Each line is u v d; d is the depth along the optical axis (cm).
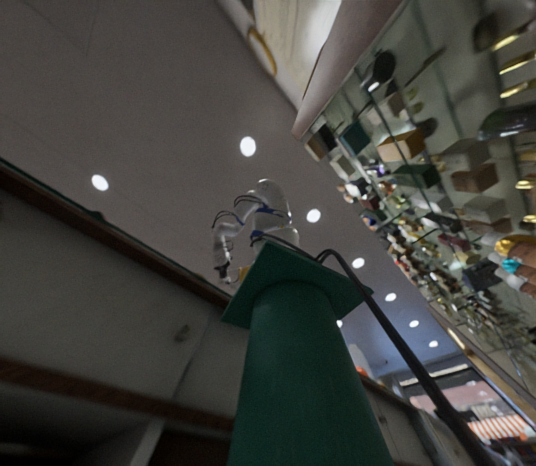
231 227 83.1
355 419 10.7
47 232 26.6
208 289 37.1
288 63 97.5
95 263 28.6
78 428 22.5
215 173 178.9
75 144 165.9
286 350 14.3
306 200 193.5
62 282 24.0
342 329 333.3
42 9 120.3
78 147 167.3
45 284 22.7
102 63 135.0
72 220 28.2
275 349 14.7
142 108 150.1
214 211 202.2
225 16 121.2
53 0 118.1
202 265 248.2
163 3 118.4
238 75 137.8
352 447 9.4
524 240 40.5
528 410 214.2
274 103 147.2
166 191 189.9
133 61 134.2
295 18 67.6
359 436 10.0
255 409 11.7
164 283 35.2
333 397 11.4
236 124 155.6
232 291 277.7
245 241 224.7
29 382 15.0
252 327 19.8
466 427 6.5
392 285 265.7
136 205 199.3
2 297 19.5
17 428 22.9
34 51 131.9
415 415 80.9
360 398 12.4
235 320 28.1
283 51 92.4
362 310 300.4
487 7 30.5
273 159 171.0
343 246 227.1
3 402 16.9
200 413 22.0
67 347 20.5
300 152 167.3
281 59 100.5
